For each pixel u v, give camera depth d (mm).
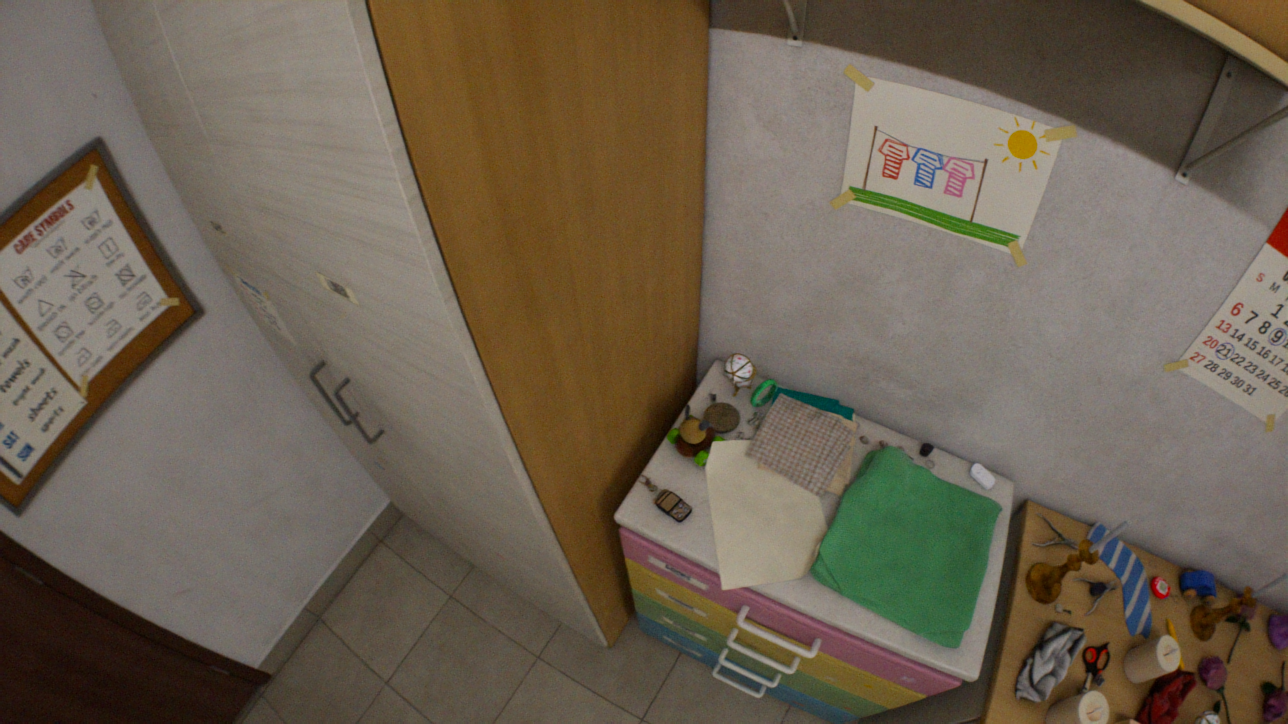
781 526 917
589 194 585
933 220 711
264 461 1283
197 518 1100
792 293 963
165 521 1002
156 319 861
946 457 992
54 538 692
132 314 799
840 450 1002
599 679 1533
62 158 538
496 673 1539
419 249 406
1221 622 687
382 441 1062
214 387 1069
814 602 823
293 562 1481
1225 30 192
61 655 700
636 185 671
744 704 1466
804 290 943
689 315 1058
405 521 1901
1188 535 753
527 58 406
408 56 305
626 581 1419
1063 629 737
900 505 906
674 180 765
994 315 757
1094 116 470
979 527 845
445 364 546
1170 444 678
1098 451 791
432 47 318
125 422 849
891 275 821
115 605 860
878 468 923
